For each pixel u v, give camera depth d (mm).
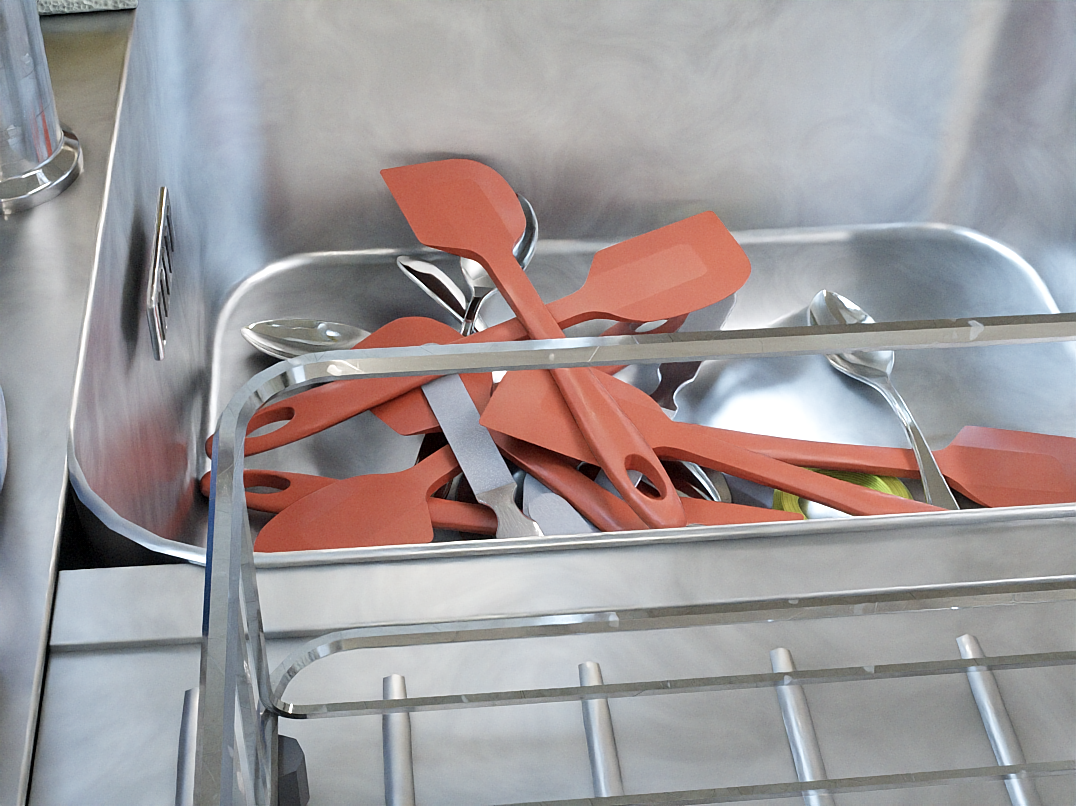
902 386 756
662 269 728
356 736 405
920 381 758
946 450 708
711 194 817
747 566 443
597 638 428
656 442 673
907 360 769
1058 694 417
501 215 754
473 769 398
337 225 807
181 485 655
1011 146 802
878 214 834
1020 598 411
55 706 410
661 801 366
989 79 788
